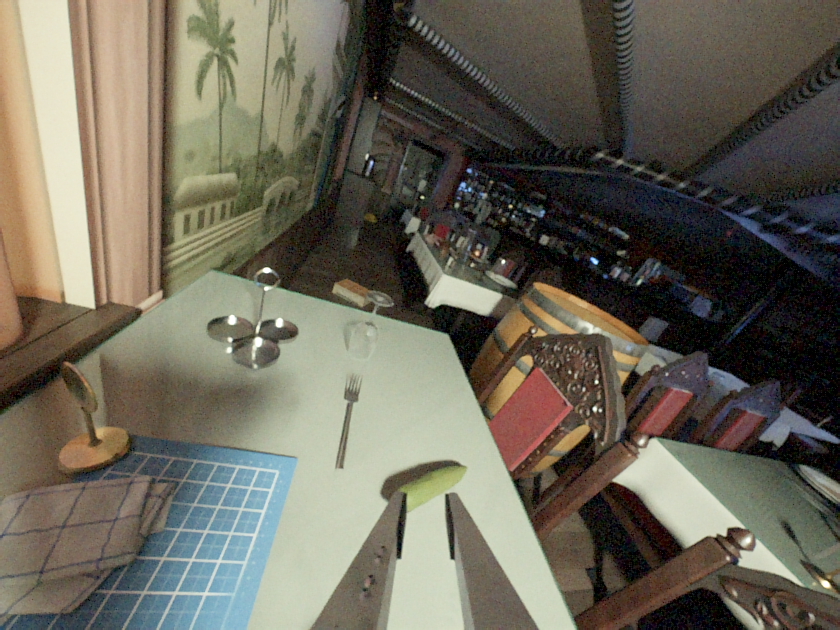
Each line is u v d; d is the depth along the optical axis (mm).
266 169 1091
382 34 2731
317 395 540
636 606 464
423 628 314
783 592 351
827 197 2194
